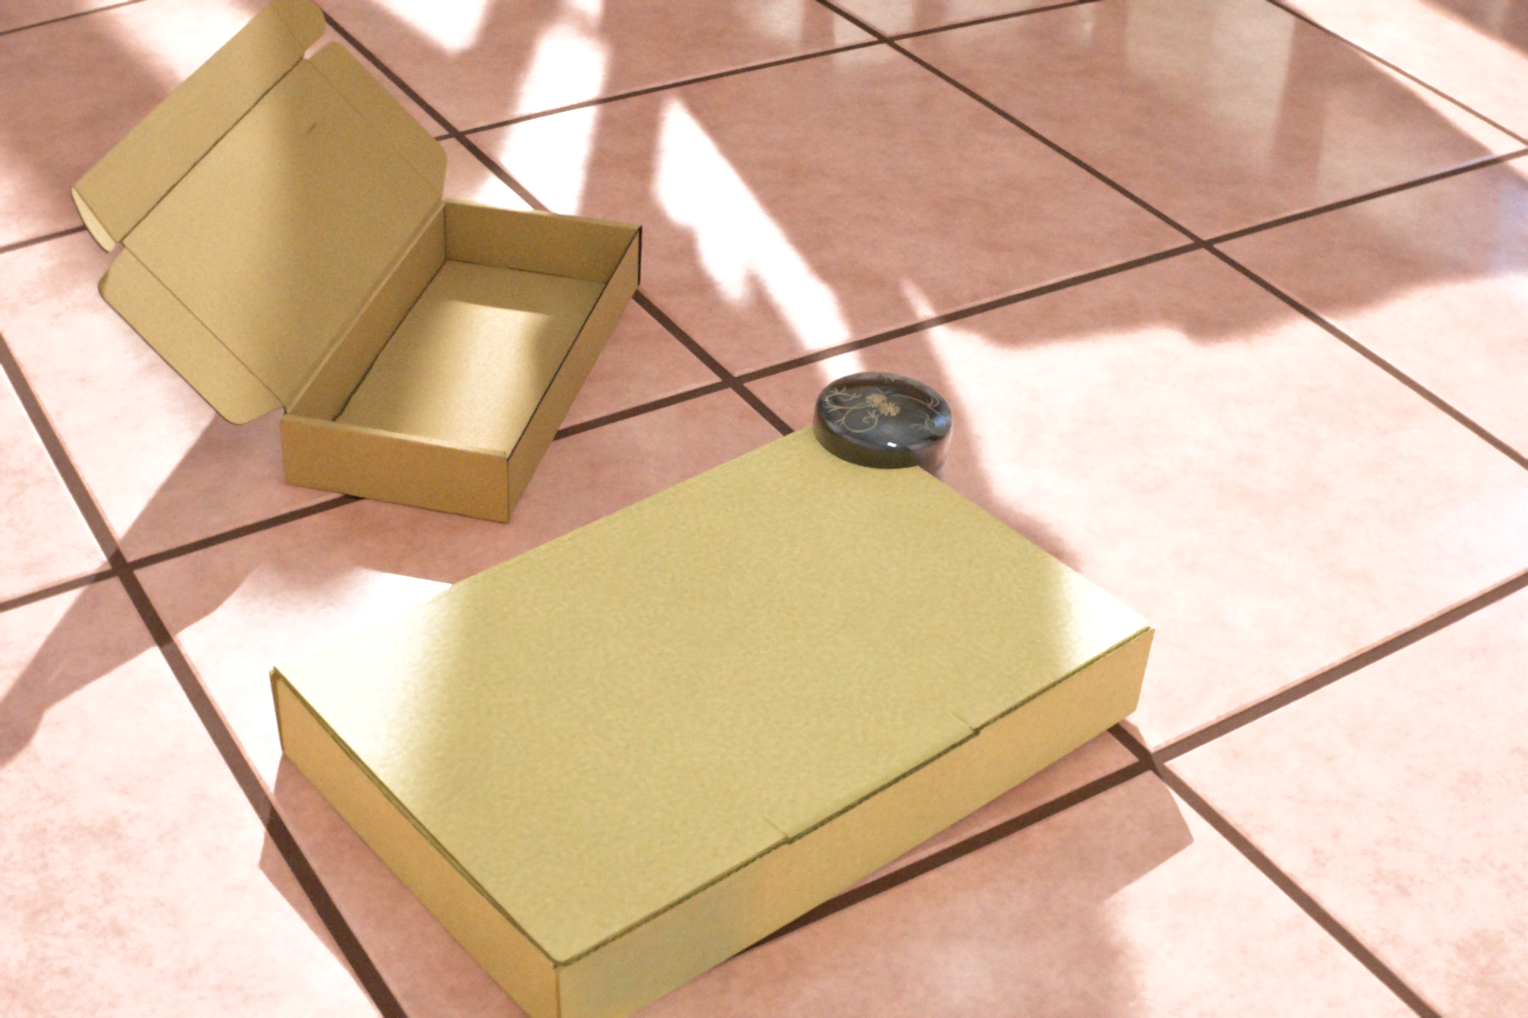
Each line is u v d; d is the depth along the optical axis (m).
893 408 0.987
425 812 0.784
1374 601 0.999
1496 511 1.067
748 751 0.820
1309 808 0.878
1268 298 1.235
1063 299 1.219
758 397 1.118
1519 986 0.795
